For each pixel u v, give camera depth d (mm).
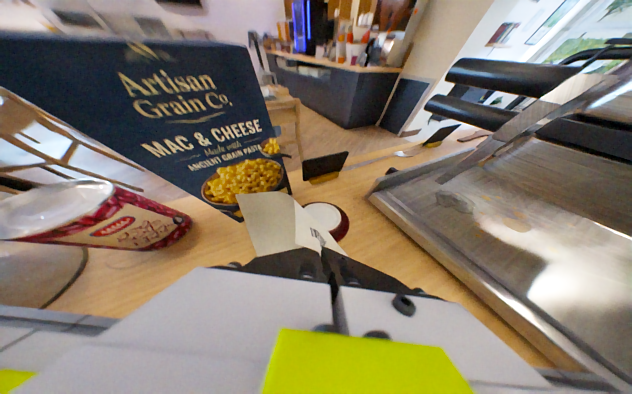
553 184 93
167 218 169
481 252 158
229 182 142
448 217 189
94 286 151
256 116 114
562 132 82
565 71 113
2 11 2030
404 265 182
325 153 1877
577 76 104
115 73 62
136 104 71
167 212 171
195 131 94
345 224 175
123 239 138
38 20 2172
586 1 2263
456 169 205
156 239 163
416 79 1786
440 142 400
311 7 2063
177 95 78
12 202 114
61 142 1025
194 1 2545
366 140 2197
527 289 135
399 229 218
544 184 96
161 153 91
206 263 172
